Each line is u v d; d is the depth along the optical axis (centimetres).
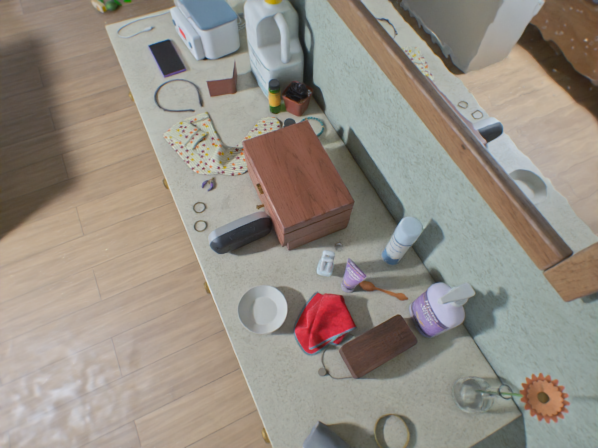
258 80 109.5
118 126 212.2
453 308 68.0
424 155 72.3
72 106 217.6
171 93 109.9
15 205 189.3
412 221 75.3
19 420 148.7
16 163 199.9
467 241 70.5
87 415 150.1
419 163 74.9
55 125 211.4
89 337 162.9
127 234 184.1
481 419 75.3
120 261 178.1
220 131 104.4
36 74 227.5
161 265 177.8
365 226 93.0
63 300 169.5
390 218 94.2
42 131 209.4
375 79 77.5
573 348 56.9
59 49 237.0
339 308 81.3
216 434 148.5
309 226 82.2
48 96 220.3
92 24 247.6
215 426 149.6
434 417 75.2
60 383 154.8
